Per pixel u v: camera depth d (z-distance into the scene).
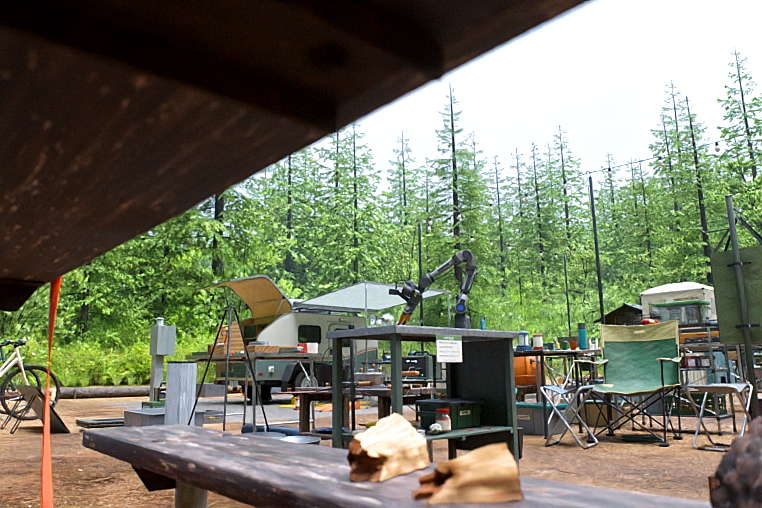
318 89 0.301
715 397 4.526
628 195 40.749
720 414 4.634
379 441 0.684
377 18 0.237
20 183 0.452
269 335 9.757
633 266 33.059
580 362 4.398
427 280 3.003
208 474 0.782
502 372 3.047
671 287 10.850
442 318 25.559
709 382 10.040
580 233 39.597
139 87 0.303
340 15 0.223
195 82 0.265
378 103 0.326
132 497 2.579
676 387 4.430
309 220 41.353
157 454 0.924
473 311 26.303
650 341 4.722
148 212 0.541
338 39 0.255
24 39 0.256
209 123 0.349
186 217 20.170
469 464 0.553
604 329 4.938
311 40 0.255
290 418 6.889
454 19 0.248
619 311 20.085
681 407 4.771
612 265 40.118
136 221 0.573
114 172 0.431
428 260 35.326
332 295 9.608
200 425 3.903
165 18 0.237
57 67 0.280
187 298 19.845
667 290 10.775
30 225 0.581
